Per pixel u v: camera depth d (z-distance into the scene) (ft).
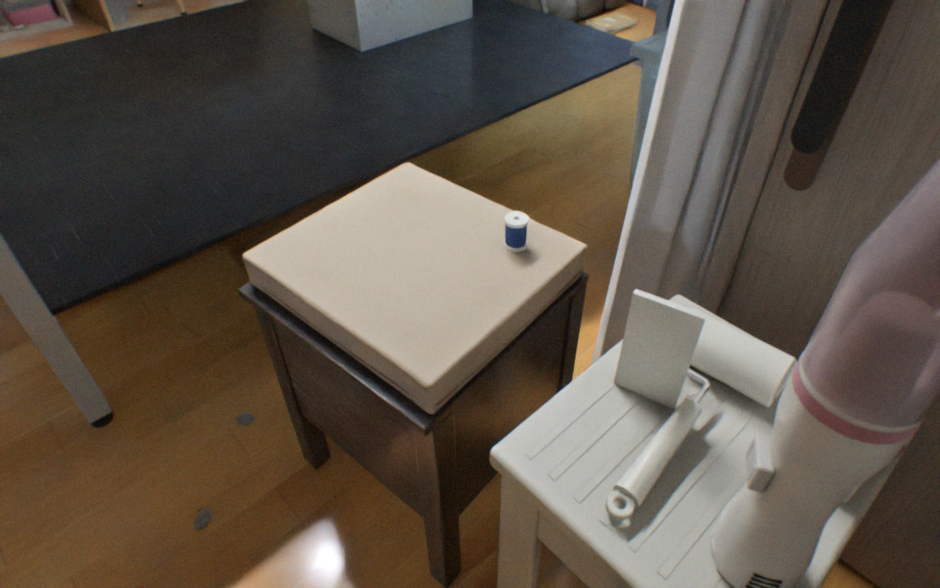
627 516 1.550
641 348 1.775
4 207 3.657
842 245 2.086
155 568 2.766
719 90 2.361
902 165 1.840
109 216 3.572
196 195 3.733
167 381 3.590
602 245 4.539
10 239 3.412
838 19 1.659
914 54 1.694
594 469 1.699
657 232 2.771
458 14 6.053
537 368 2.448
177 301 4.117
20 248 3.348
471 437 2.215
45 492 3.057
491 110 4.582
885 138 1.841
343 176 3.884
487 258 2.262
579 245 2.317
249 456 3.205
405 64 5.279
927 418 2.139
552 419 1.827
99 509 2.985
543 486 1.661
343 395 2.337
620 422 1.817
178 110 4.636
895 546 2.482
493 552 2.809
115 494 3.045
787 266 2.277
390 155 4.082
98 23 8.467
